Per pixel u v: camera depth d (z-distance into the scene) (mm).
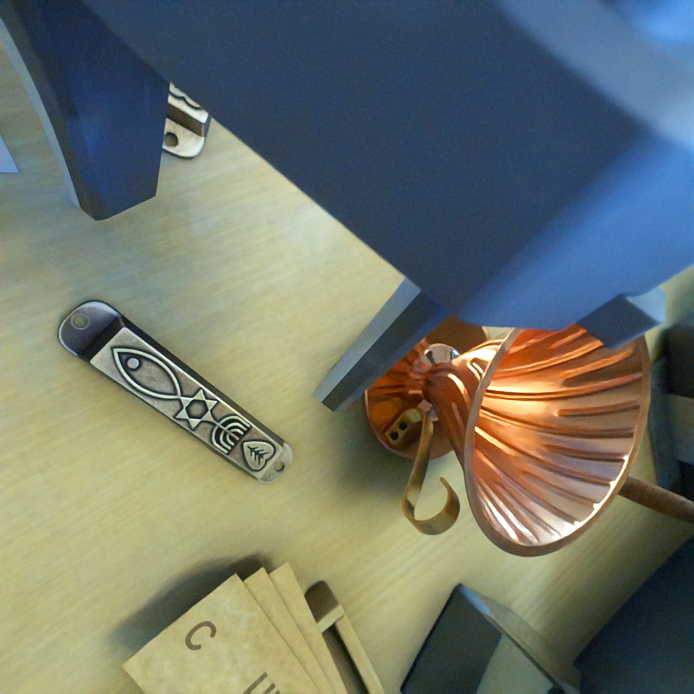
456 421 172
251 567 214
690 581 421
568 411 214
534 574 332
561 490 202
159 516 188
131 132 94
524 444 220
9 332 152
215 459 195
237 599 185
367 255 214
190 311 179
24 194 148
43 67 75
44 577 172
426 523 175
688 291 360
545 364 213
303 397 211
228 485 201
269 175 184
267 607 195
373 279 218
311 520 227
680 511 209
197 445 190
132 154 99
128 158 98
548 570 340
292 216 192
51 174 150
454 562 287
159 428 181
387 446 238
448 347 246
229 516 204
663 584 422
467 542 289
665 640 389
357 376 86
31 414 159
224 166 175
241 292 187
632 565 400
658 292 52
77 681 186
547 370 215
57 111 81
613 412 204
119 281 165
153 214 166
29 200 149
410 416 236
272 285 193
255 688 198
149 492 184
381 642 267
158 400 169
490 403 236
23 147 146
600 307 50
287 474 215
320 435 220
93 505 175
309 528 227
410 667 284
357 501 239
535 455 216
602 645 394
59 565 173
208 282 180
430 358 238
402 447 243
